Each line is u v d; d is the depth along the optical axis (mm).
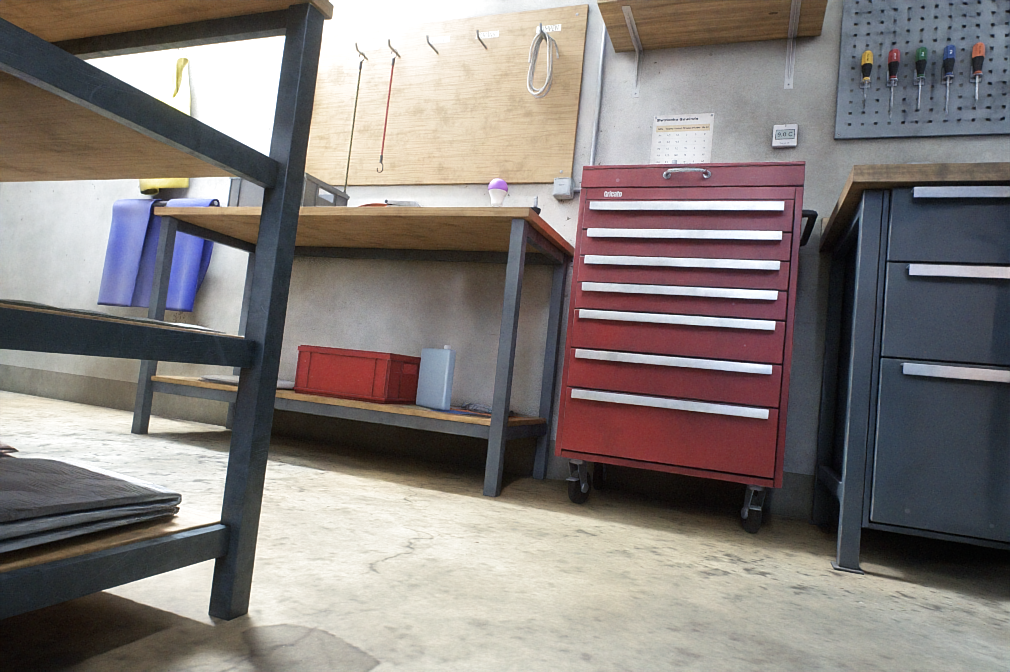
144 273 3028
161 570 719
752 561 1394
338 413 2072
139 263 3046
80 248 3298
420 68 2664
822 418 1951
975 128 1942
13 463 807
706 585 1176
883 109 2036
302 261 2792
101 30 996
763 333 1664
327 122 2805
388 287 2626
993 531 1294
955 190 1349
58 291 3323
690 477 2142
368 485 1814
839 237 1881
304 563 1061
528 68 2490
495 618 906
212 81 3091
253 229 2484
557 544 1366
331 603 898
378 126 2708
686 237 1725
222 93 3060
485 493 1842
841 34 2103
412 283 2589
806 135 2122
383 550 1185
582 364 1824
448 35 2633
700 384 1706
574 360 1834
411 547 1225
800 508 2017
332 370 2182
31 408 2764
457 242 2330
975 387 1330
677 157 2265
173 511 808
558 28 2462
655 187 1827
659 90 2313
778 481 1633
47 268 3372
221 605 807
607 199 1867
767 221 1689
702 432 1692
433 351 2125
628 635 894
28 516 639
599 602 1021
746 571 1304
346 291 2696
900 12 2047
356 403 2047
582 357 1792
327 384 2183
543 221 1992
